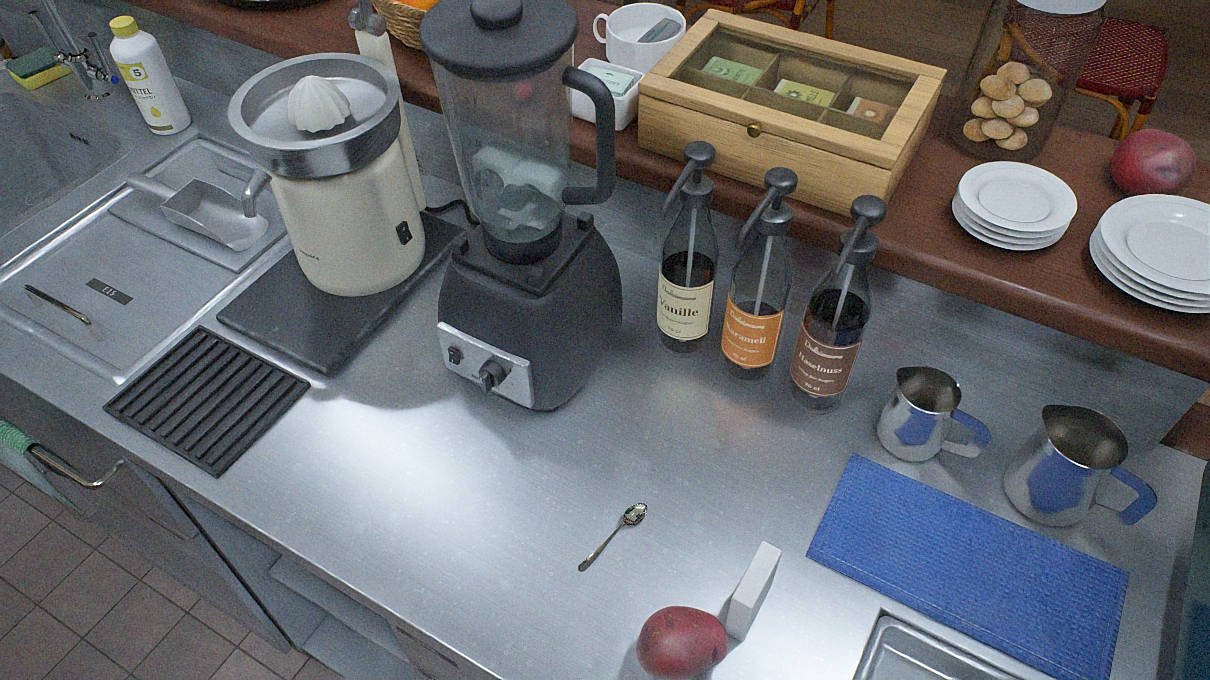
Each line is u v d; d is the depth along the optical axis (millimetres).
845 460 994
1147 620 864
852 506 948
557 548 929
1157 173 901
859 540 922
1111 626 855
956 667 855
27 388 1094
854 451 1001
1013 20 2211
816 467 988
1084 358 953
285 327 1121
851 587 892
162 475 1021
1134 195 930
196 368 1095
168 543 1428
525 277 935
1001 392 1049
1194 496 953
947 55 3175
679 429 1027
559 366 985
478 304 957
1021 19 2229
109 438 1040
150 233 1300
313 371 1100
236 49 1400
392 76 1044
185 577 1628
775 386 1066
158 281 1232
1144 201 881
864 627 865
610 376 1083
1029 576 892
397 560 924
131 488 1234
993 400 1045
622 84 1038
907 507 948
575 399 1060
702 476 984
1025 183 921
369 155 1002
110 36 1582
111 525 1670
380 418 1048
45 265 1259
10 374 1108
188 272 1242
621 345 1116
